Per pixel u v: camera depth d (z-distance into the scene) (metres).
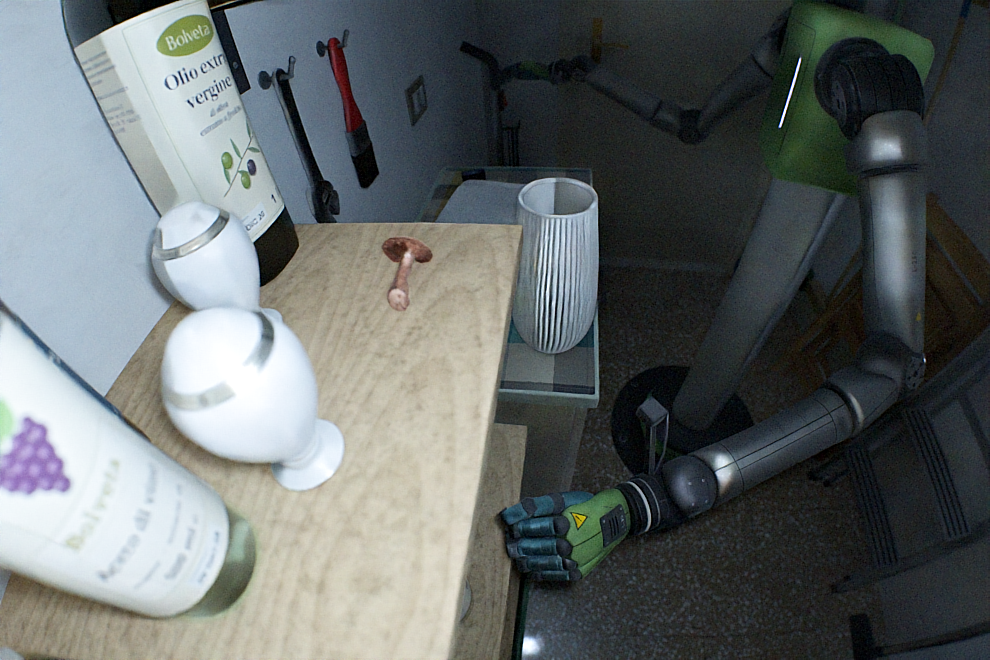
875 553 0.856
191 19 0.185
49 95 0.173
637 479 0.436
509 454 0.590
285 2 0.390
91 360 0.238
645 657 0.975
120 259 0.258
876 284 0.419
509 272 0.306
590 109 1.547
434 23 0.890
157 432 0.227
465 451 0.213
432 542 0.183
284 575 0.172
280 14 0.387
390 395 0.239
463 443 0.217
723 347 1.002
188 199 0.239
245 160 0.260
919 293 0.384
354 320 0.283
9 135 0.152
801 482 1.261
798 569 1.073
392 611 0.162
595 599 1.098
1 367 0.068
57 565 0.080
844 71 0.373
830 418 0.415
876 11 0.967
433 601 0.165
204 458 0.214
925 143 0.341
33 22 0.141
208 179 0.236
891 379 0.404
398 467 0.209
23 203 0.173
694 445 1.255
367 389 0.243
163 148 0.210
